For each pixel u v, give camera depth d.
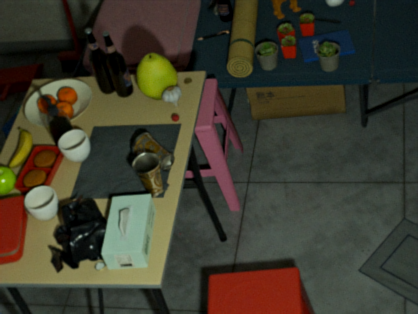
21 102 3.794
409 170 3.058
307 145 3.250
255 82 3.104
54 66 3.948
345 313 2.672
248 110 3.463
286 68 3.130
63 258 2.059
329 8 3.351
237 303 2.275
